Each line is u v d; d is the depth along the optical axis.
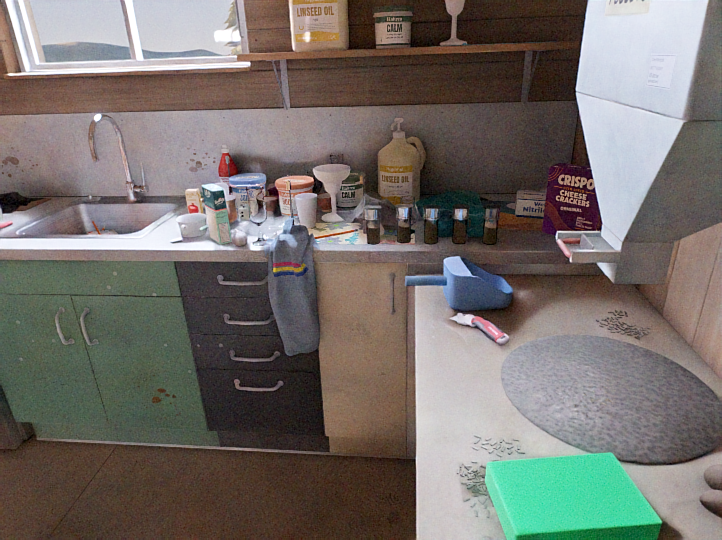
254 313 1.657
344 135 1.960
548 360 1.048
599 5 0.828
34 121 2.067
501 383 0.989
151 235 1.675
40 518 1.732
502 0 1.722
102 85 1.982
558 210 1.490
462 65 1.818
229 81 1.925
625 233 0.781
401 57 1.827
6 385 1.903
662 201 0.701
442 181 1.993
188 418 1.875
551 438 0.847
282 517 1.704
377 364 1.689
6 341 1.815
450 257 1.322
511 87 1.831
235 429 1.874
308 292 1.512
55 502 1.795
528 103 1.843
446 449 0.832
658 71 0.626
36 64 2.078
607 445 0.822
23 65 2.052
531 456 0.811
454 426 0.882
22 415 1.959
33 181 2.178
